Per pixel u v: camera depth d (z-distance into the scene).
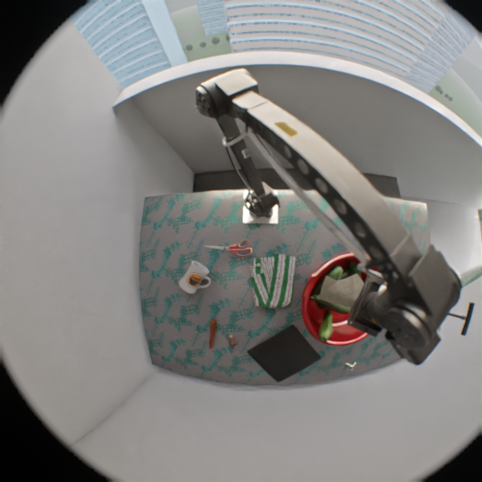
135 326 0.652
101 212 0.512
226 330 0.675
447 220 2.090
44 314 0.155
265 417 0.455
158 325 0.674
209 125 0.923
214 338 0.669
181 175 1.309
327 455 0.189
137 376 0.514
